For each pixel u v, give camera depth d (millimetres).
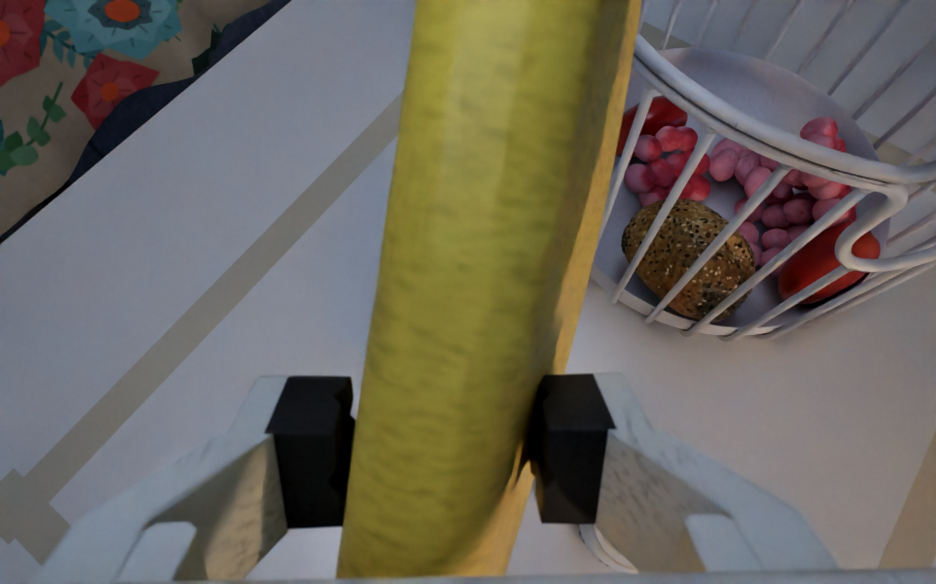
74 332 483
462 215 64
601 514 88
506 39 60
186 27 551
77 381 467
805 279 437
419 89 65
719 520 66
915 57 433
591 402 89
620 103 111
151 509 67
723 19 614
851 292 348
